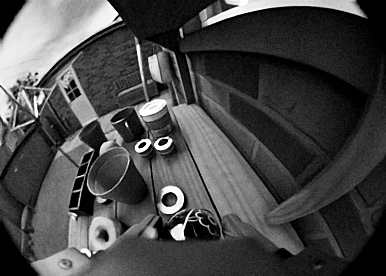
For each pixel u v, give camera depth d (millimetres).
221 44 142
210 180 231
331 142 63
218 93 303
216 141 312
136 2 68
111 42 2126
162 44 329
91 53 2047
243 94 202
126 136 364
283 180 155
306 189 63
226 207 181
